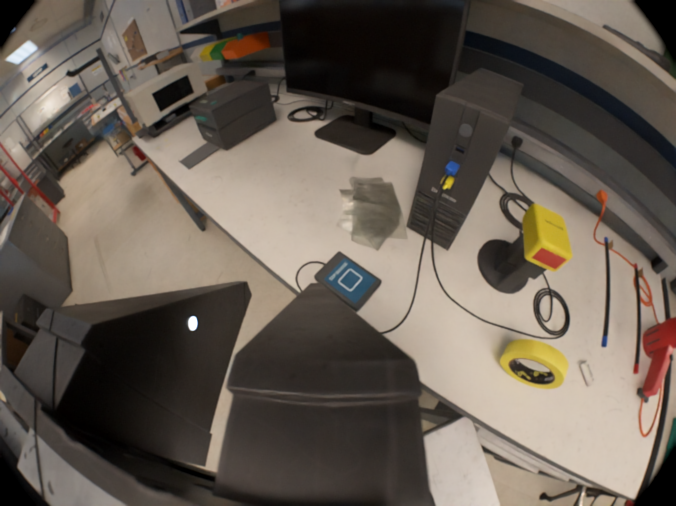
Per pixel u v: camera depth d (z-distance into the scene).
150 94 0.736
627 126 0.267
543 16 0.203
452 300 0.384
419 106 0.474
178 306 0.061
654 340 0.214
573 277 0.382
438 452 0.315
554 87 0.342
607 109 0.292
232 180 0.611
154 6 0.982
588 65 0.261
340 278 0.407
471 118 0.239
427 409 0.560
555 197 0.518
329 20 0.433
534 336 0.329
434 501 0.254
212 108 0.578
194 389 0.064
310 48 0.525
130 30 1.451
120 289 1.470
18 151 1.431
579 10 0.177
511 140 0.516
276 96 0.862
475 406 0.288
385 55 0.432
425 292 0.403
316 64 0.555
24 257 0.941
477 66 0.447
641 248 0.382
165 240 1.706
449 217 0.382
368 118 0.660
